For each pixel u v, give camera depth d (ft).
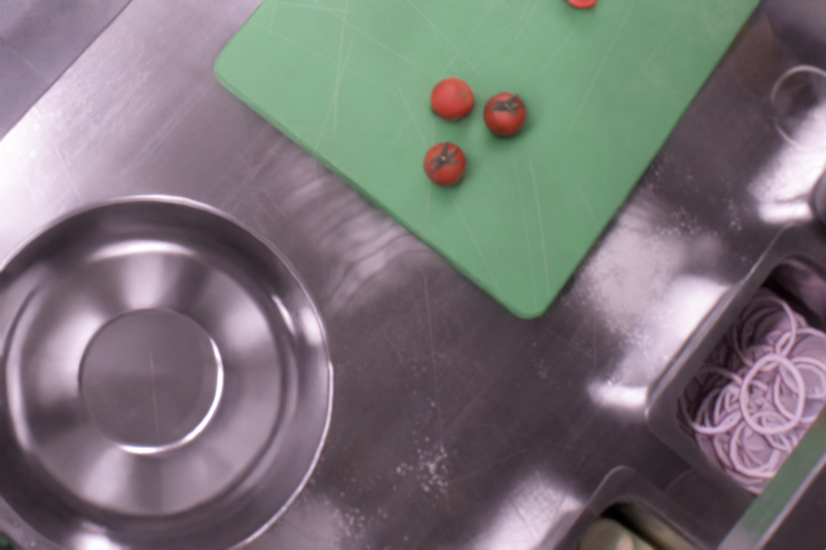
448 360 3.052
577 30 3.194
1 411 2.875
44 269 2.946
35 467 2.864
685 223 3.130
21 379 2.941
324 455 2.998
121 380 3.025
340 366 3.050
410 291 3.094
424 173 3.106
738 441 2.905
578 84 3.159
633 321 3.071
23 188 3.159
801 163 3.165
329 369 2.747
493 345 3.060
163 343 3.046
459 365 3.049
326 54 3.180
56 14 6.247
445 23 3.199
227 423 2.971
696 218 3.132
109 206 2.843
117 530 2.804
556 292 3.035
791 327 2.943
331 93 3.156
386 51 3.182
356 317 3.079
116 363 3.035
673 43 3.184
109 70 3.232
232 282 2.995
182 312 3.057
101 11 6.250
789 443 2.891
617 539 2.817
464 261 3.053
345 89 3.159
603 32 3.192
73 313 3.018
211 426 2.987
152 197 2.839
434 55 3.179
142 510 2.864
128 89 3.220
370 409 3.024
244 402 2.971
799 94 3.210
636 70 3.168
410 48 3.184
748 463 2.896
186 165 3.172
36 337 2.976
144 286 3.045
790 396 2.933
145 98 3.214
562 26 3.196
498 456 2.993
